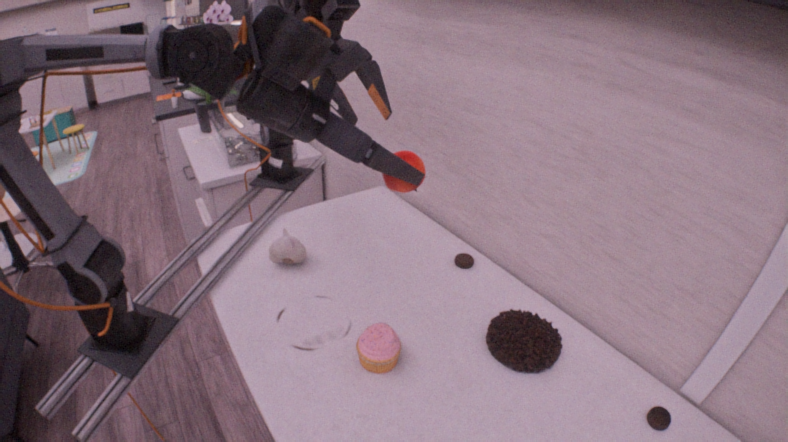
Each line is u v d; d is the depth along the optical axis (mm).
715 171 371
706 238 399
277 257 668
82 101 5116
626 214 494
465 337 571
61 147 3597
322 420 436
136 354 450
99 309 413
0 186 1298
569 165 555
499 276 703
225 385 1404
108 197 2690
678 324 454
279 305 608
